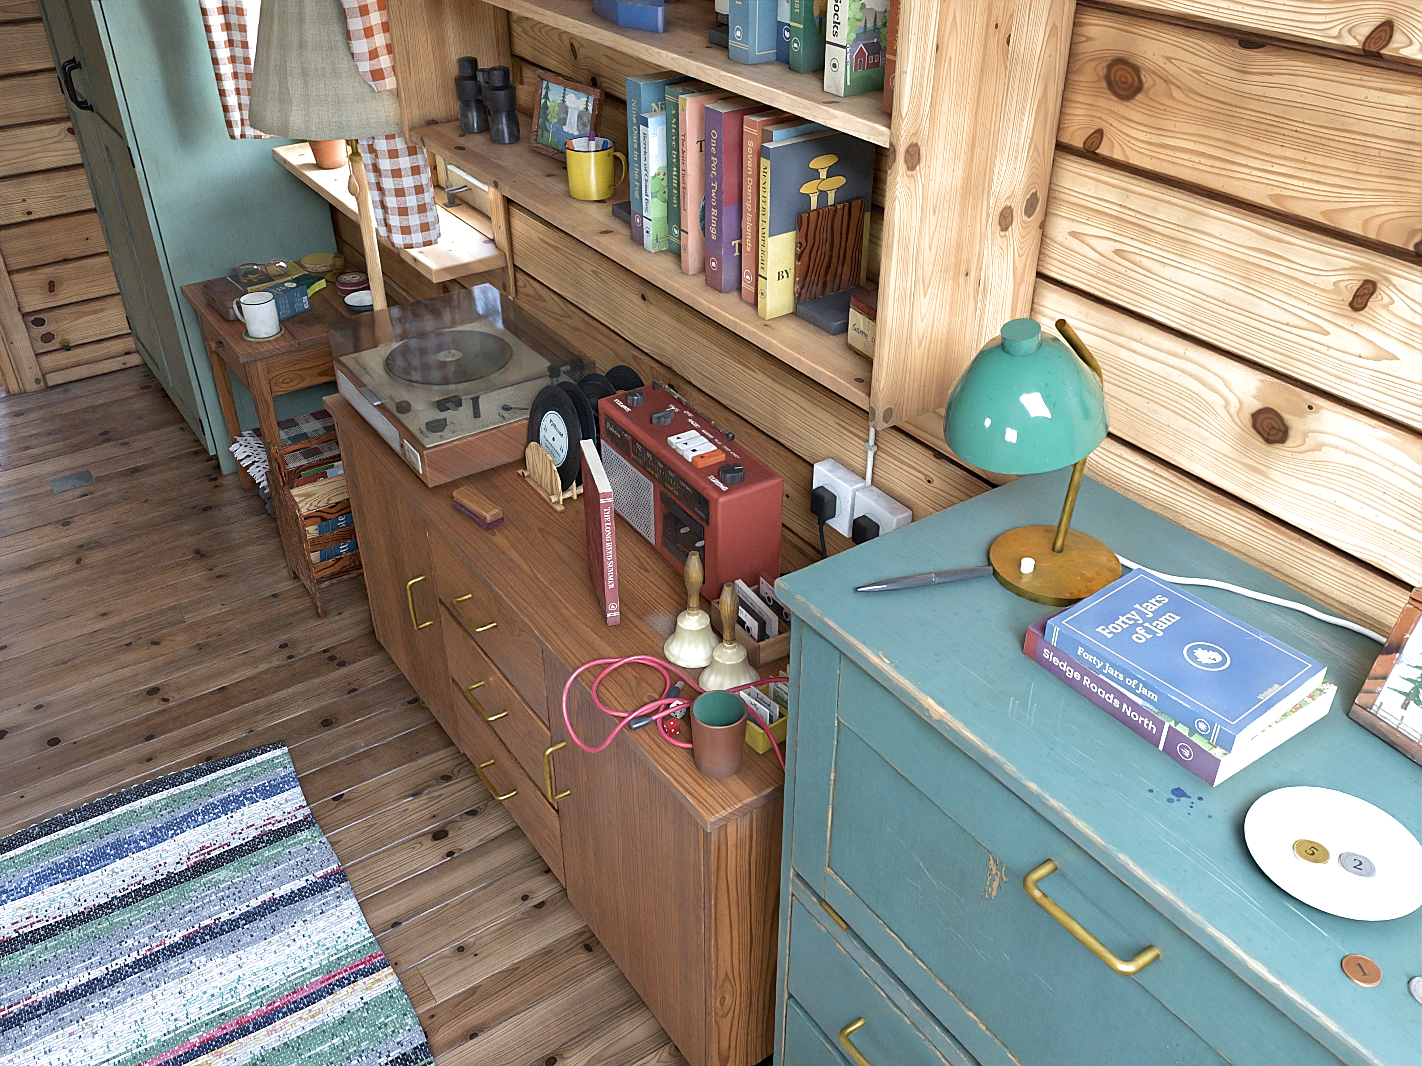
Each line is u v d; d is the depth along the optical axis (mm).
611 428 1890
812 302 1479
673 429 1821
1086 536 1227
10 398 3947
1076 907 976
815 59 1333
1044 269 1331
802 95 1256
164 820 2431
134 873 2320
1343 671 1071
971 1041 1175
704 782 1491
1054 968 1033
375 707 2711
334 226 3432
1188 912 860
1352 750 990
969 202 1229
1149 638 1031
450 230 2590
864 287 1518
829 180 1432
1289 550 1187
